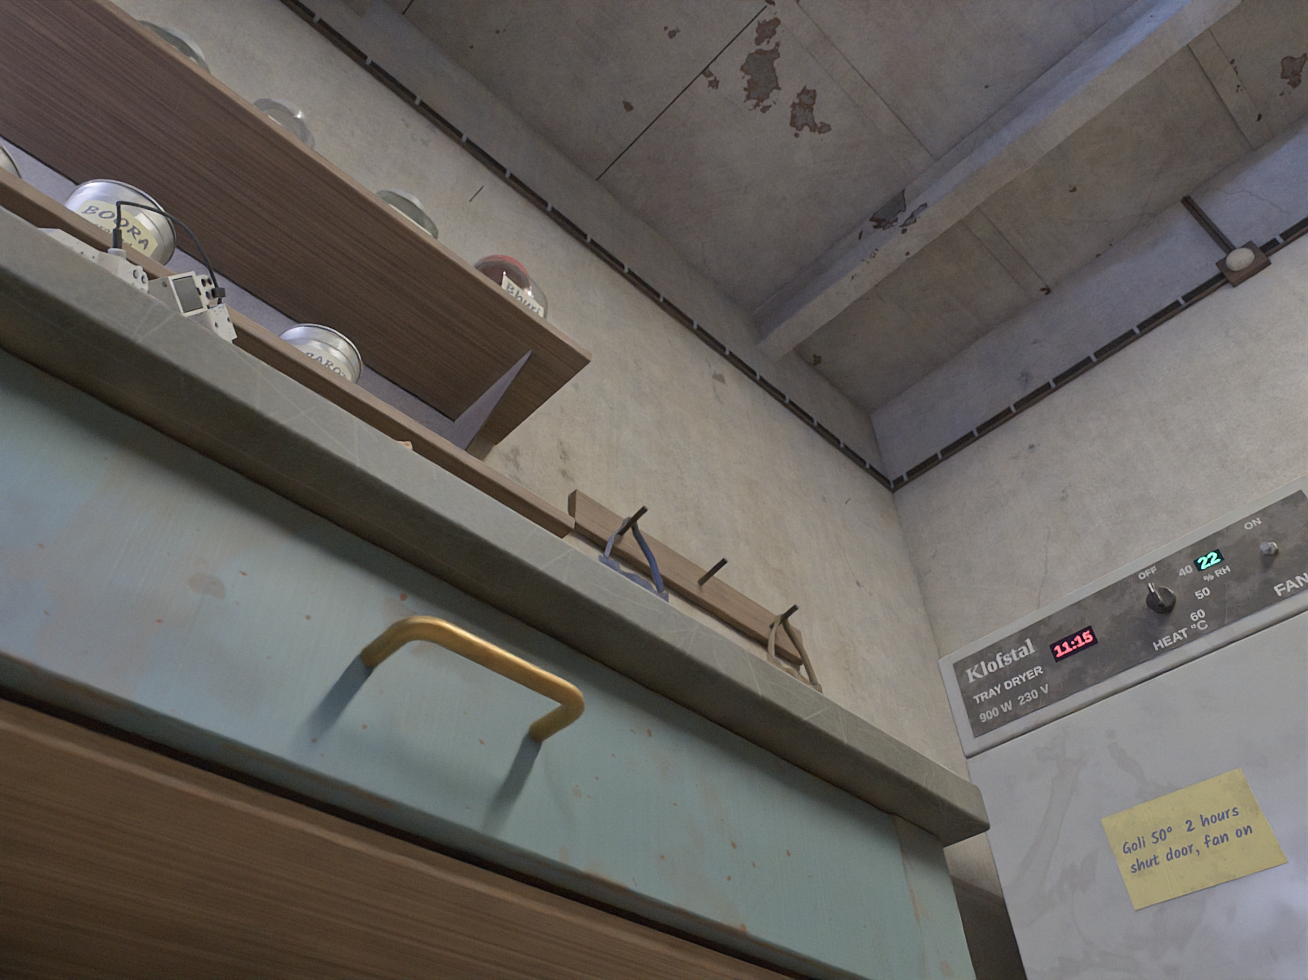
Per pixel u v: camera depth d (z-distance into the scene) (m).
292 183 1.231
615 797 0.458
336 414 0.426
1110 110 2.407
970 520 2.563
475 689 0.433
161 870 0.374
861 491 2.662
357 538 0.432
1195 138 2.462
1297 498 1.390
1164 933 1.236
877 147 2.465
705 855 0.481
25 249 0.356
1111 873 1.321
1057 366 2.610
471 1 2.205
